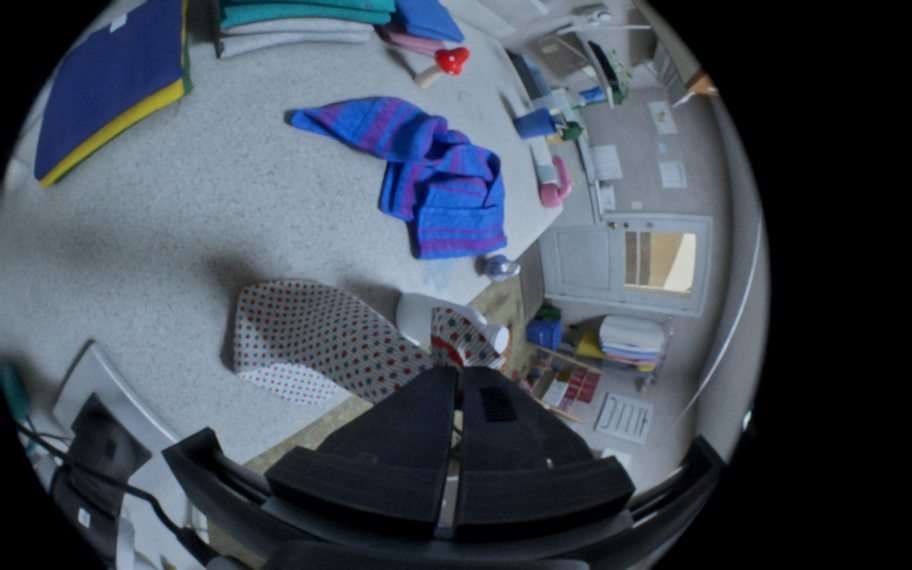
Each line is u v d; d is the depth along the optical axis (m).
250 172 0.187
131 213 0.130
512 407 0.063
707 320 0.690
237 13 0.088
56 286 0.077
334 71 0.212
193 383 0.172
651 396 1.208
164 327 0.157
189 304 0.170
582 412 1.692
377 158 0.256
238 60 0.152
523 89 0.485
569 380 1.893
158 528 0.209
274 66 0.176
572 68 0.606
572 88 0.910
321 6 0.123
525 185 0.453
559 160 0.429
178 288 0.163
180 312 0.165
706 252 0.630
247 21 0.103
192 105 0.141
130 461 0.096
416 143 0.228
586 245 1.866
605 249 1.692
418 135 0.231
